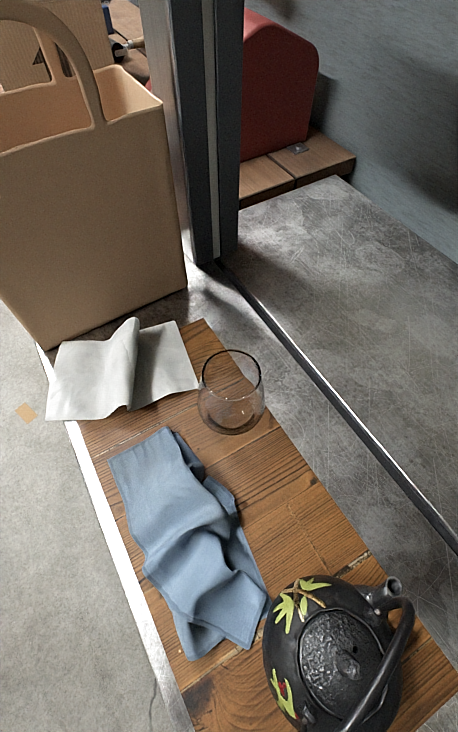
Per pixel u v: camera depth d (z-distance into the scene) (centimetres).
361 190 84.4
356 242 65.1
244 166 79.1
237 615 35.5
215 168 49.6
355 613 29.9
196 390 49.4
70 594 104.4
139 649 97.4
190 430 46.3
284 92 72.2
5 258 39.8
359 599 31.3
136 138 37.9
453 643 34.4
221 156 48.2
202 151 46.2
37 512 116.6
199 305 57.7
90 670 95.3
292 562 38.2
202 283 60.3
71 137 34.6
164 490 38.8
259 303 57.8
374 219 68.5
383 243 64.8
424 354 52.0
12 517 115.9
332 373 50.5
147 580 37.5
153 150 39.8
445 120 62.1
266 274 61.1
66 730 89.3
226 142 47.0
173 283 57.6
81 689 93.3
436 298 57.6
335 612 29.9
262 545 39.1
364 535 39.5
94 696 92.6
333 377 50.2
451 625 35.2
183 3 34.0
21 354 150.2
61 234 41.2
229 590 36.3
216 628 34.7
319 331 54.5
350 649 27.9
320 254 63.5
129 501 41.2
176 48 36.4
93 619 101.1
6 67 77.0
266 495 41.9
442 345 52.7
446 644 34.4
